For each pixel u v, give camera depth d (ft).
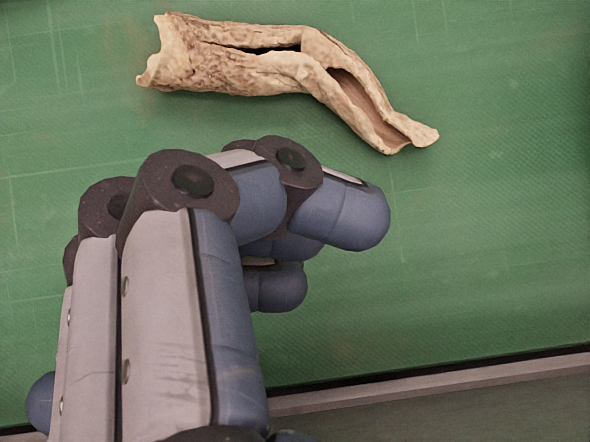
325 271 0.539
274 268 0.362
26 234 0.536
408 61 0.536
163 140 0.535
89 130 0.535
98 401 0.182
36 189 0.535
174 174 0.191
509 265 0.540
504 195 0.539
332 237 0.247
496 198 0.539
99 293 0.209
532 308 0.541
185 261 0.167
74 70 0.534
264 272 0.359
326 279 0.539
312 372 0.540
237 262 0.184
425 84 0.537
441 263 0.540
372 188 0.255
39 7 0.532
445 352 0.541
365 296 0.539
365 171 0.538
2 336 0.537
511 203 0.539
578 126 0.539
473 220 0.539
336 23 0.535
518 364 0.570
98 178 0.535
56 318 0.537
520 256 0.540
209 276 0.166
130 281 0.171
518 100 0.538
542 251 0.540
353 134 0.537
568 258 0.541
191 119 0.535
